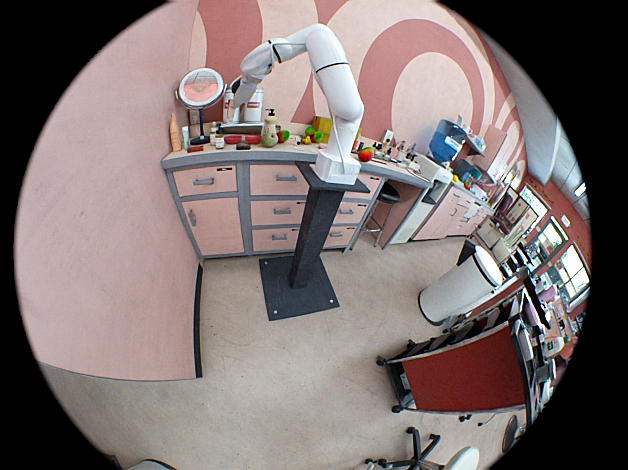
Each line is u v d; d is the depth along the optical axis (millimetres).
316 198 568
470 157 1193
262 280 1107
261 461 364
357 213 1053
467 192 1119
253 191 756
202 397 556
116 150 204
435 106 745
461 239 2250
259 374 727
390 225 1414
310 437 510
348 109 280
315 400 670
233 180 678
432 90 627
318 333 946
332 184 477
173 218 646
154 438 253
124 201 290
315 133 741
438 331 1031
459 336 450
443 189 1103
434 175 961
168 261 585
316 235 717
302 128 873
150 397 431
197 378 575
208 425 452
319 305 1060
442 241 1977
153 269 458
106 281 216
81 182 118
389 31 288
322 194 548
